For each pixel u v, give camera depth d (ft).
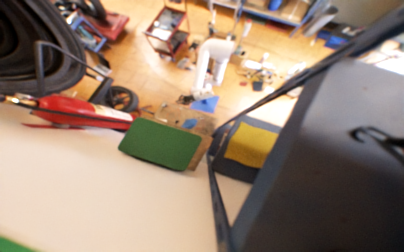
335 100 0.429
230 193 1.037
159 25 4.961
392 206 0.381
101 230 0.385
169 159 1.025
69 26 1.280
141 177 0.794
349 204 0.381
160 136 1.052
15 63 1.419
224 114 5.993
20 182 0.455
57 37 1.286
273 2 5.524
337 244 0.365
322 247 0.364
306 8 5.916
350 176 0.393
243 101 6.091
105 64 6.122
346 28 5.929
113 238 0.374
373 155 0.403
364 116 0.421
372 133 0.413
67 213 0.401
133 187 0.660
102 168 0.741
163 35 4.879
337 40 6.312
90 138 1.202
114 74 6.265
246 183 1.533
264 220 0.374
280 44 6.551
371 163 0.399
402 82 0.440
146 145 1.041
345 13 5.876
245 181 1.510
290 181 0.390
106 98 4.548
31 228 0.328
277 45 6.541
